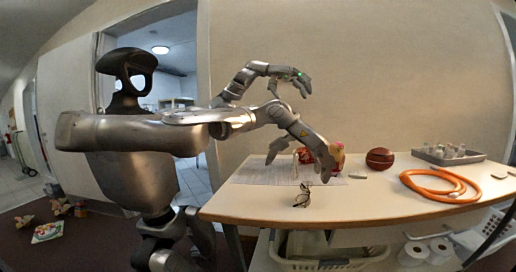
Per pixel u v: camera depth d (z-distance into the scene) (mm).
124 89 273
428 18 462
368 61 603
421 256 369
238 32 681
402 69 575
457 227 212
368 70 614
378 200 301
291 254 519
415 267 369
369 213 261
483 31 367
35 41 924
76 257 541
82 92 877
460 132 559
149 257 258
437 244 395
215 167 847
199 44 716
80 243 681
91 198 1082
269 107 288
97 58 877
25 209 817
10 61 983
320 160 286
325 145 281
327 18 588
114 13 780
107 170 242
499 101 445
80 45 794
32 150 1652
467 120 535
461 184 258
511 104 414
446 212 205
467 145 558
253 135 782
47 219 811
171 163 385
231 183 464
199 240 486
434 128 595
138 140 173
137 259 250
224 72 740
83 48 801
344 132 698
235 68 727
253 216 296
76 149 162
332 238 279
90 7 813
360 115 667
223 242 937
